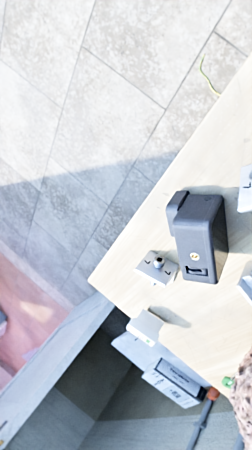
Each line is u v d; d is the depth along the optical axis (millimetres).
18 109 1490
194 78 968
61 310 2633
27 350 4146
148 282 415
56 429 1911
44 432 1875
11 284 2945
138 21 955
